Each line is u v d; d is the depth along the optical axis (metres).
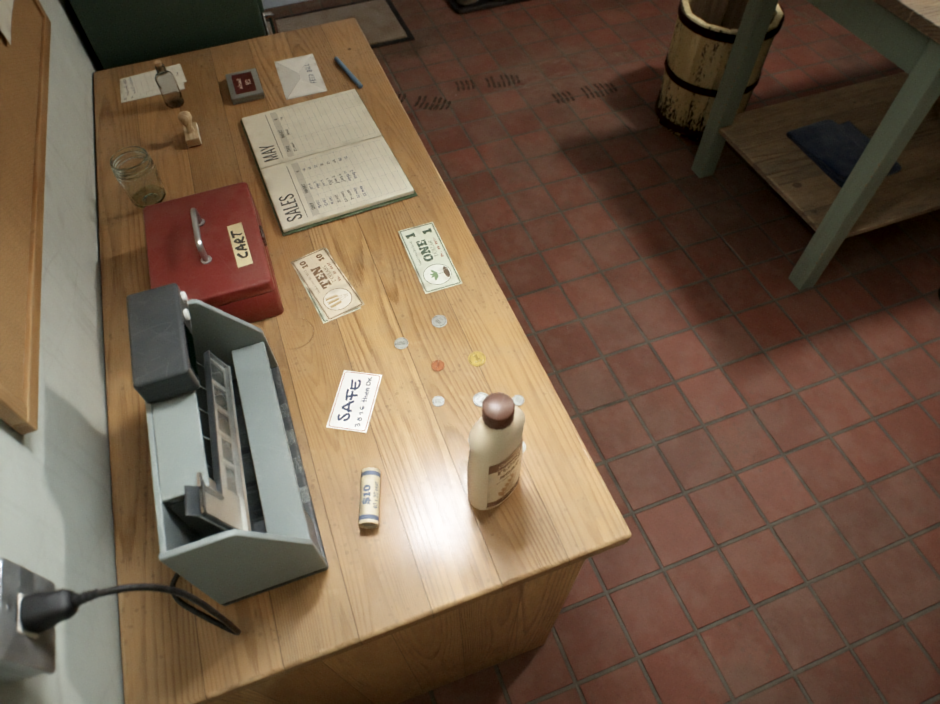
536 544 0.815
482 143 2.471
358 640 0.753
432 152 2.445
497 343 0.999
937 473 1.649
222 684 0.726
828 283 2.032
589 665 1.405
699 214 2.224
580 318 1.967
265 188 1.216
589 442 1.723
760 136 2.124
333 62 1.472
